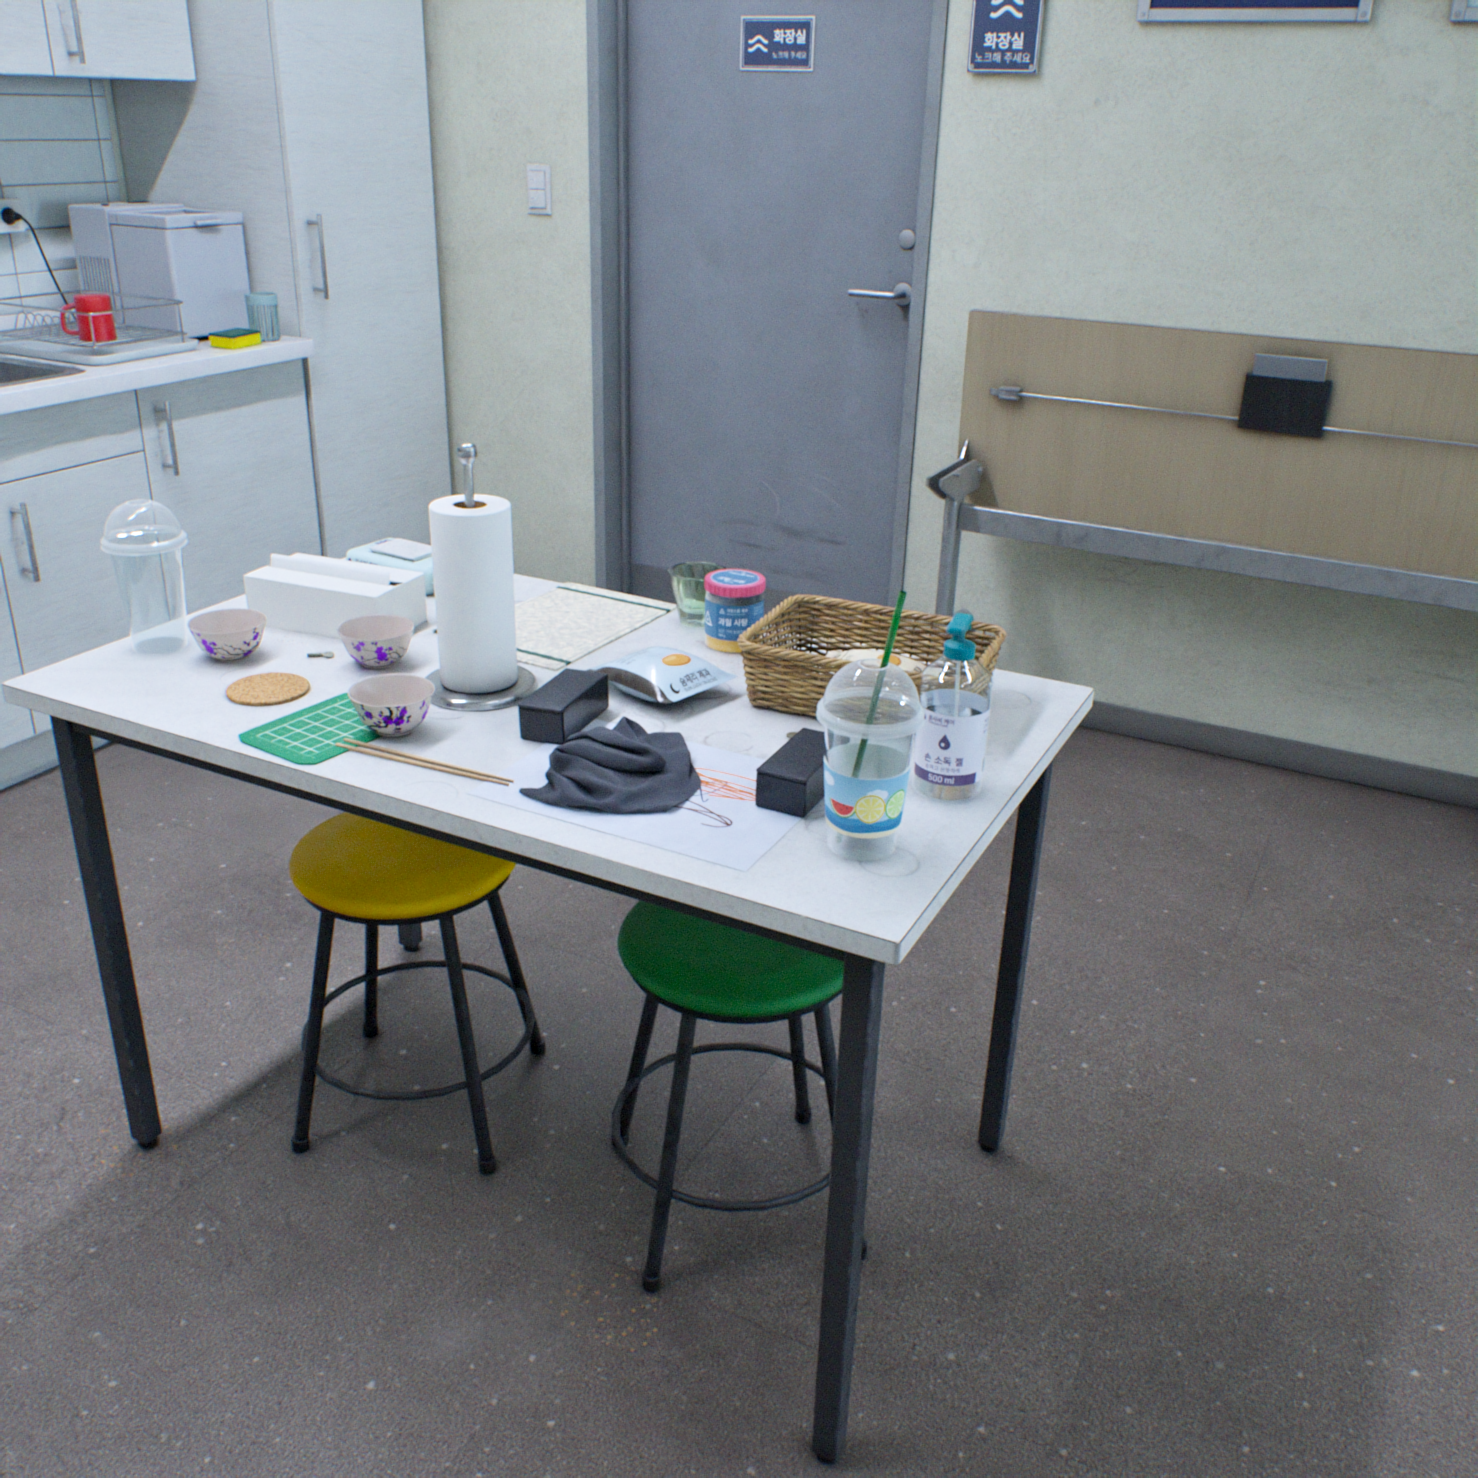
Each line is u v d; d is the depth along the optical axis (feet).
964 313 10.919
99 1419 5.359
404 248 12.385
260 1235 6.242
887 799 4.427
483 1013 7.799
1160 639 11.126
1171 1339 5.841
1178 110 9.726
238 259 11.335
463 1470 5.200
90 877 6.105
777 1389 5.563
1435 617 10.131
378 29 11.560
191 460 10.777
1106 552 10.035
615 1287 6.021
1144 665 11.263
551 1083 7.259
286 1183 6.544
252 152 11.137
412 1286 5.997
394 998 7.907
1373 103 9.185
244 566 11.493
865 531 12.390
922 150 10.597
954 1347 5.775
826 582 12.752
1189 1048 7.672
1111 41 9.765
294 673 5.888
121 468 10.221
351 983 7.244
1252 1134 7.035
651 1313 5.897
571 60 11.678
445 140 12.509
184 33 10.867
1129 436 10.121
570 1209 6.438
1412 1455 5.362
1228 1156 6.881
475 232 12.707
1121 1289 6.083
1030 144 10.252
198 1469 5.175
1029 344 10.196
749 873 4.452
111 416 10.052
